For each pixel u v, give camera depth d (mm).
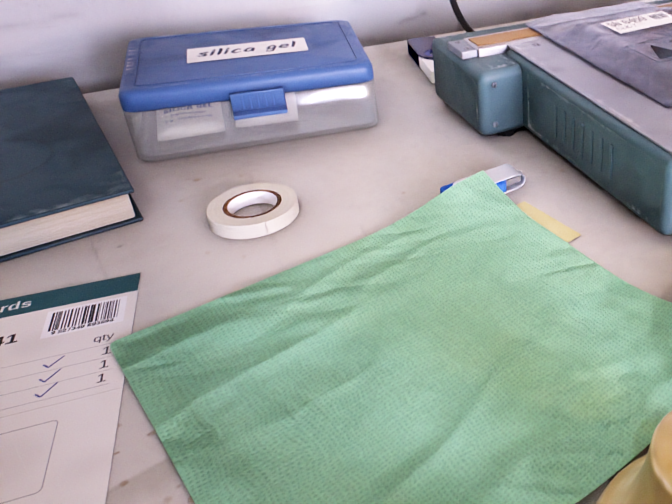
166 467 271
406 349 329
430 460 279
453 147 501
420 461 279
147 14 571
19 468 266
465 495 265
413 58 632
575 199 452
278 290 359
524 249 401
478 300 362
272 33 532
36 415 287
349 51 511
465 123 534
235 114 459
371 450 282
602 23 518
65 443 277
